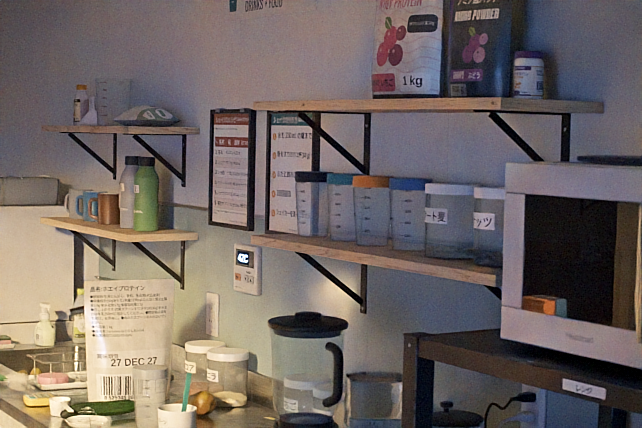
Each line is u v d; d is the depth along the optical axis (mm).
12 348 4109
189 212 3728
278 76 3276
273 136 3282
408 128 2798
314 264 2882
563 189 1733
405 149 2809
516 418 2426
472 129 2608
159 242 3909
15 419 3251
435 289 2724
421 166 2760
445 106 2287
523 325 1808
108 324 3303
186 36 3730
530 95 2261
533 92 2262
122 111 4140
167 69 3843
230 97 3501
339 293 3047
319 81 3108
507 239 1836
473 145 2606
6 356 4063
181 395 3460
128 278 4118
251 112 3370
